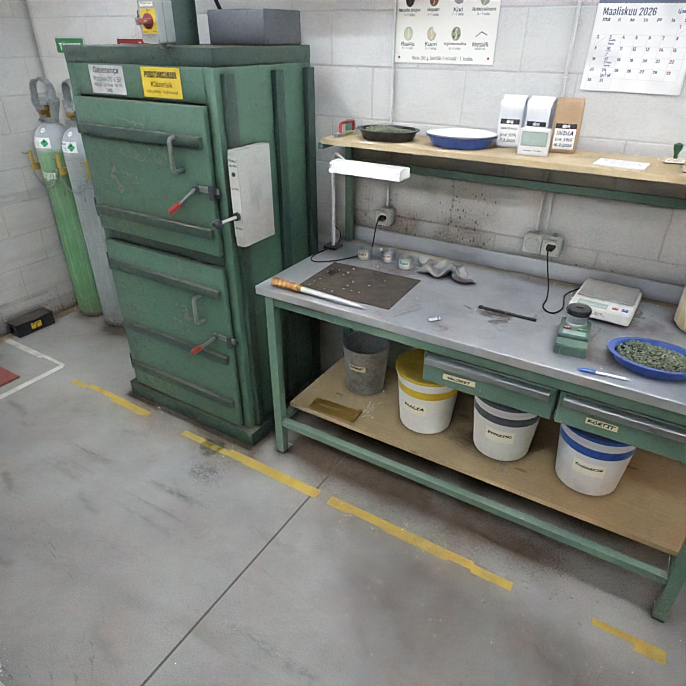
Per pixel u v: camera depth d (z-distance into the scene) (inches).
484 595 74.20
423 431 90.51
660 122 69.58
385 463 85.89
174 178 81.52
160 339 100.47
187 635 69.24
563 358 64.14
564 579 76.38
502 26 74.38
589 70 71.09
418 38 80.70
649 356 61.74
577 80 72.43
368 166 77.38
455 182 87.31
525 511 87.26
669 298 76.95
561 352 64.87
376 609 72.39
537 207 82.20
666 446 60.41
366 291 80.54
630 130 71.67
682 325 69.61
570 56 71.06
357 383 99.42
